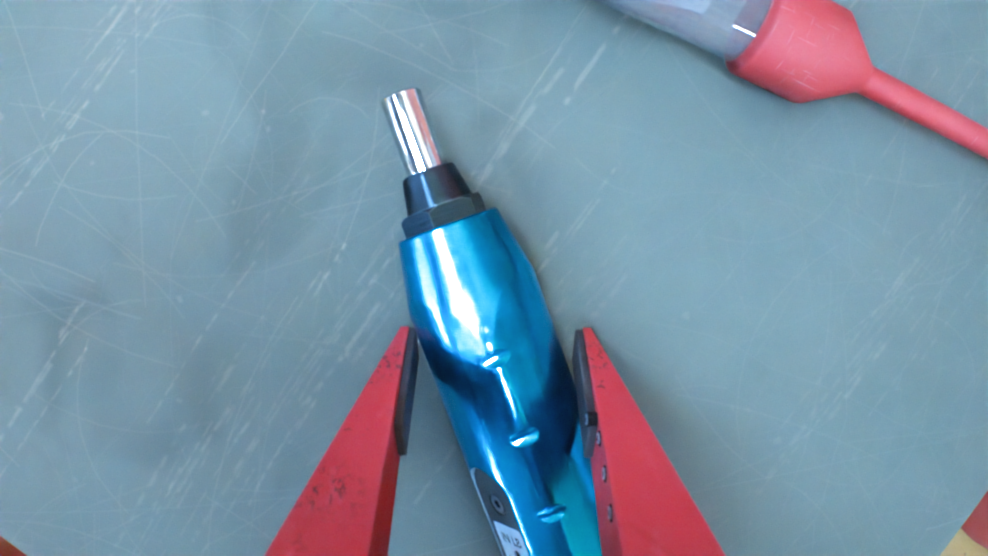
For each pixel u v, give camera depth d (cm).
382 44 17.0
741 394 18.2
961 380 18.6
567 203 17.6
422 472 17.9
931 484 18.8
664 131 17.6
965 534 105.9
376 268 17.4
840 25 14.9
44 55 16.5
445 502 18.0
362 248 17.4
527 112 17.4
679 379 18.1
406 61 17.1
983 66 17.9
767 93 17.7
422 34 17.1
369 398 14.3
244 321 17.4
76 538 17.5
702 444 18.3
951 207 18.2
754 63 15.6
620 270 17.8
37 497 17.4
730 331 18.1
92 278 17.1
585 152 17.5
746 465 18.4
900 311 18.3
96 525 17.5
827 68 15.2
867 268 18.2
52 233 16.9
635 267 17.8
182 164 17.0
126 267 17.1
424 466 17.9
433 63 17.1
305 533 11.4
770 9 15.0
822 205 18.0
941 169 18.1
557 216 17.6
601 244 17.7
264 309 17.4
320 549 11.1
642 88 17.5
